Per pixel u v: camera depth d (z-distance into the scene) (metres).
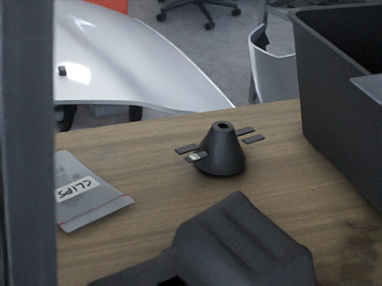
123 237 1.047
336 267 1.029
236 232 0.958
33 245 0.597
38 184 0.570
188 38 4.704
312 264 0.955
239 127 1.326
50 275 0.620
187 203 1.127
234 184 1.179
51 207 0.586
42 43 0.514
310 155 1.269
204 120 1.336
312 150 1.282
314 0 3.523
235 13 5.046
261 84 1.648
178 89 2.110
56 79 2.001
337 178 1.216
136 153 1.229
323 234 1.090
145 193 1.139
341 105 1.160
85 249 1.018
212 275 0.918
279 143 1.293
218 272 0.914
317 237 1.083
